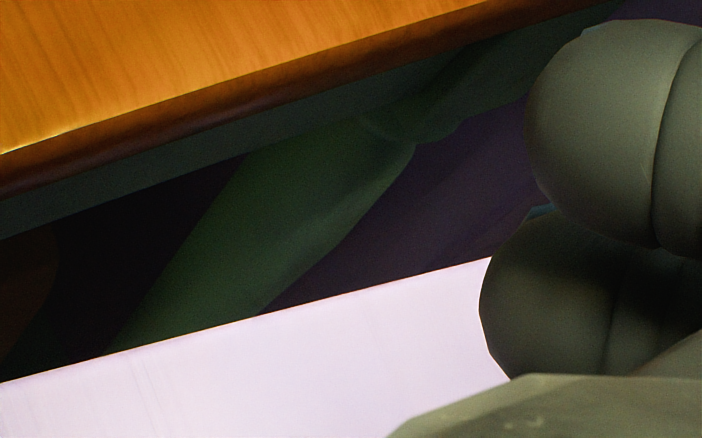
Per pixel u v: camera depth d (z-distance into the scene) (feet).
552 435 0.201
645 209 0.470
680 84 0.456
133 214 3.068
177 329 2.426
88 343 3.411
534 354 0.542
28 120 1.056
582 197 0.476
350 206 2.054
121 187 1.539
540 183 0.491
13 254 2.308
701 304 0.524
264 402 0.962
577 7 1.399
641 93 0.459
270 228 2.119
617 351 0.530
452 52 1.684
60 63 1.080
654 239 0.483
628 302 0.528
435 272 1.050
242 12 1.160
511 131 2.202
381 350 1.010
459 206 2.342
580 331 0.532
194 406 0.941
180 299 2.368
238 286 2.261
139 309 2.517
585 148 0.467
